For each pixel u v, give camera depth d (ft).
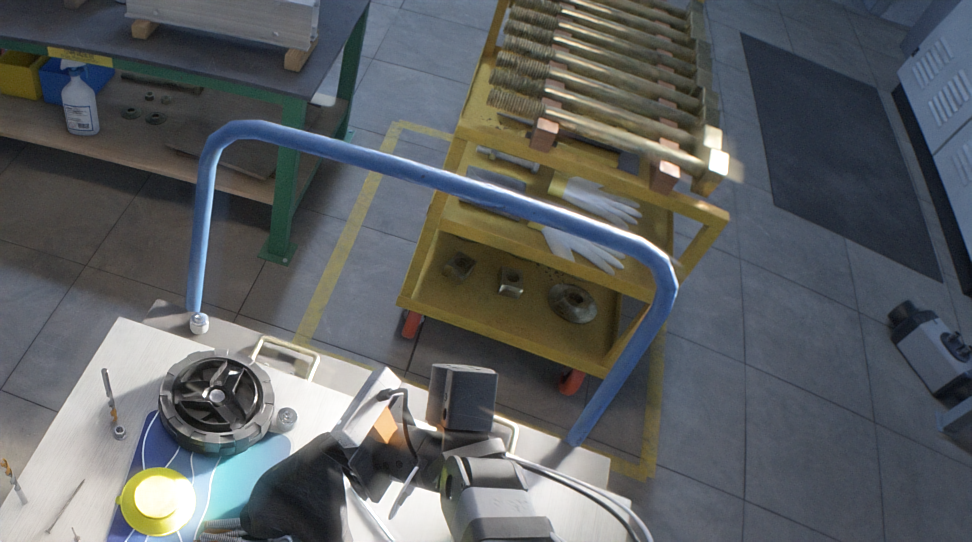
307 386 3.571
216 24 5.259
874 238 6.842
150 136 6.896
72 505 3.299
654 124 3.874
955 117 6.916
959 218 6.546
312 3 4.766
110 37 5.524
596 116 4.010
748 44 8.989
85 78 6.970
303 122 5.431
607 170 3.944
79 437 3.476
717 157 3.611
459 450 2.058
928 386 5.758
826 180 7.352
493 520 1.708
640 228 4.867
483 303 5.699
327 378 3.677
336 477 2.812
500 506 1.762
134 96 7.260
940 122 7.167
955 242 6.701
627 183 3.911
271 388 3.409
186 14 5.285
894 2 9.654
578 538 3.111
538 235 4.832
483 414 2.045
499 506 1.762
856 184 7.340
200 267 3.701
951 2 8.293
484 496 1.790
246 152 6.587
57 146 6.922
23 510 3.295
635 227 4.872
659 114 3.994
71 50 5.520
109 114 7.114
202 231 3.528
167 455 3.400
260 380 3.424
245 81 5.125
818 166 7.489
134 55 5.363
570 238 4.777
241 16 5.109
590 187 5.048
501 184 5.095
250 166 6.486
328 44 5.371
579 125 3.886
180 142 6.703
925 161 7.518
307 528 3.042
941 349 5.532
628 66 4.266
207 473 3.345
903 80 8.096
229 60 5.277
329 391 3.552
